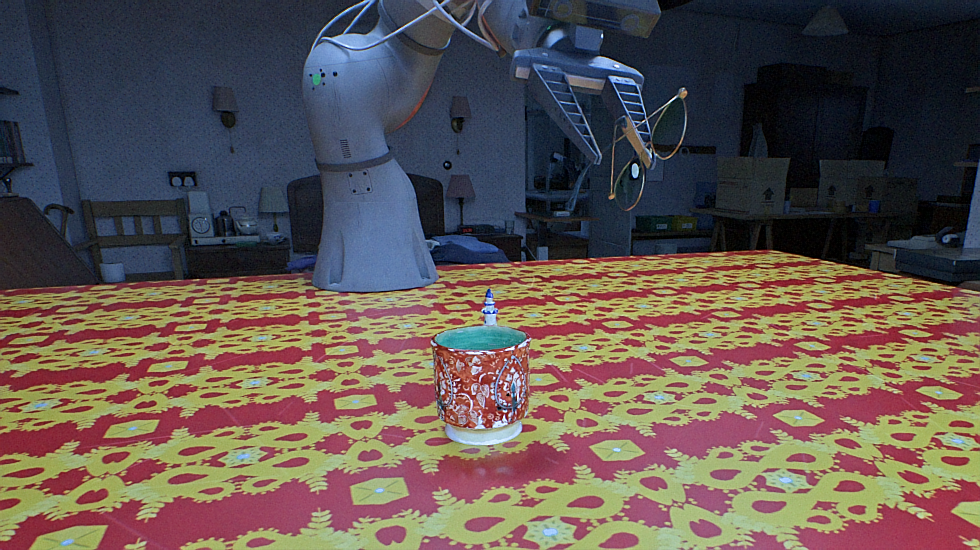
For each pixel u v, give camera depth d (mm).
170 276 3710
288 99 3970
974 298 1190
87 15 3462
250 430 573
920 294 1219
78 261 2178
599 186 6470
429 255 1262
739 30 6824
